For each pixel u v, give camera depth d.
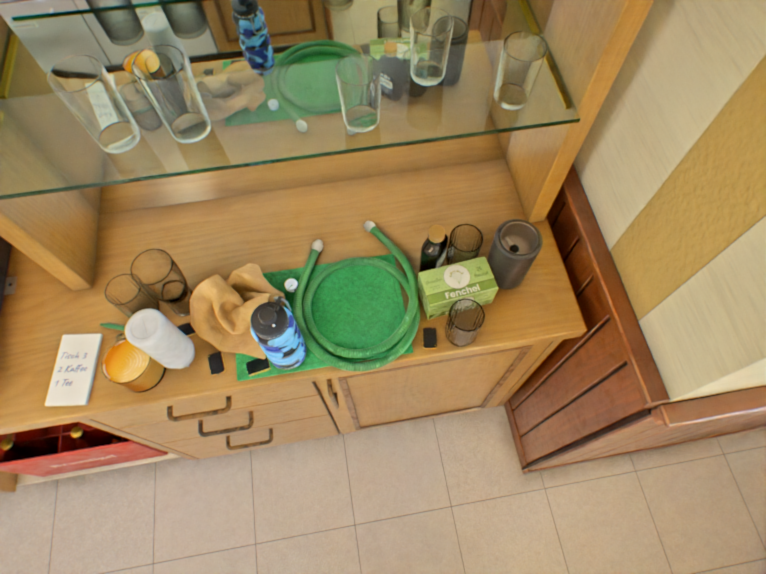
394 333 0.987
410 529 1.674
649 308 0.879
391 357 0.968
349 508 1.701
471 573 1.621
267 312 0.811
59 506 1.699
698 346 0.767
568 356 1.227
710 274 0.717
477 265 0.998
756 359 0.658
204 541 1.656
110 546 1.649
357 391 1.220
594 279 1.024
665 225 0.800
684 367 0.808
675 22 0.708
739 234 0.653
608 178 0.945
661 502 1.713
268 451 1.778
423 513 1.695
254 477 1.741
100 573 1.616
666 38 0.732
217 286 0.955
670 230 0.790
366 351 0.972
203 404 1.092
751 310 0.653
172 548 1.647
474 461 1.767
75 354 0.980
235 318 0.983
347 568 1.625
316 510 1.698
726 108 0.642
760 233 0.620
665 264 0.816
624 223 0.915
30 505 1.700
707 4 0.647
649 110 0.795
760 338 0.646
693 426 1.204
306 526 1.677
